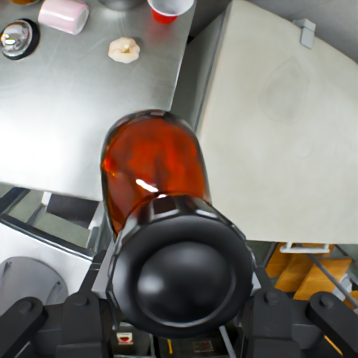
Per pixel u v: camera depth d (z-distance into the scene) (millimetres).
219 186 576
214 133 527
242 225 630
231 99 506
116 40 397
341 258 1409
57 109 451
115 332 1653
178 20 428
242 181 582
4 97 417
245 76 492
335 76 522
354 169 640
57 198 1137
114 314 77
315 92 530
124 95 467
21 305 59
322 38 634
